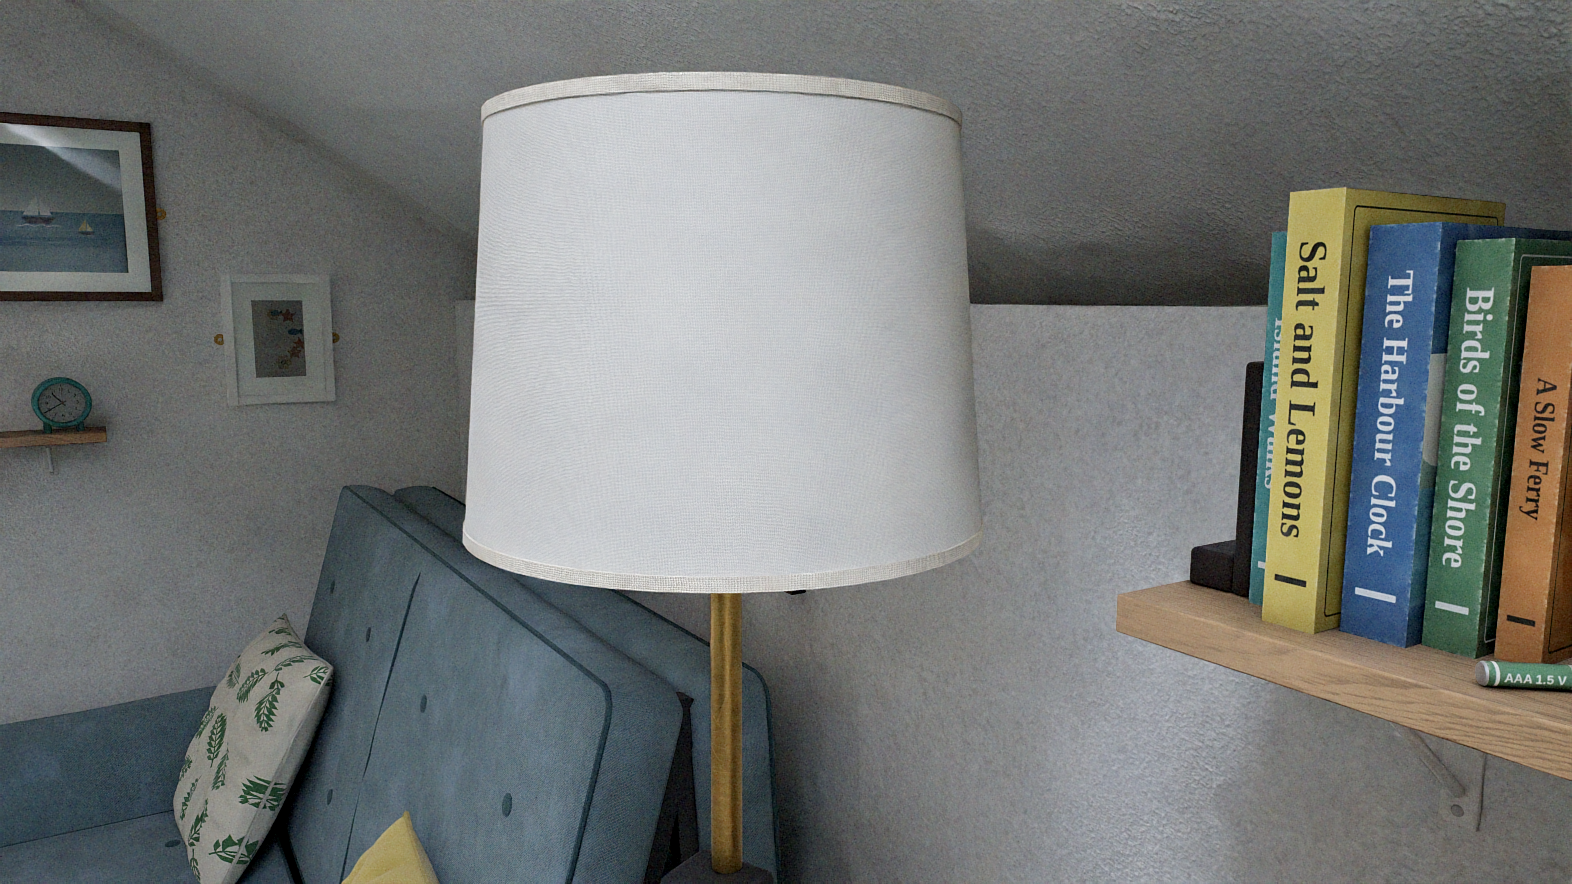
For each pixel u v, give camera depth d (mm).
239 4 1514
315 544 2274
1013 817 965
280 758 1719
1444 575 504
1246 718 756
